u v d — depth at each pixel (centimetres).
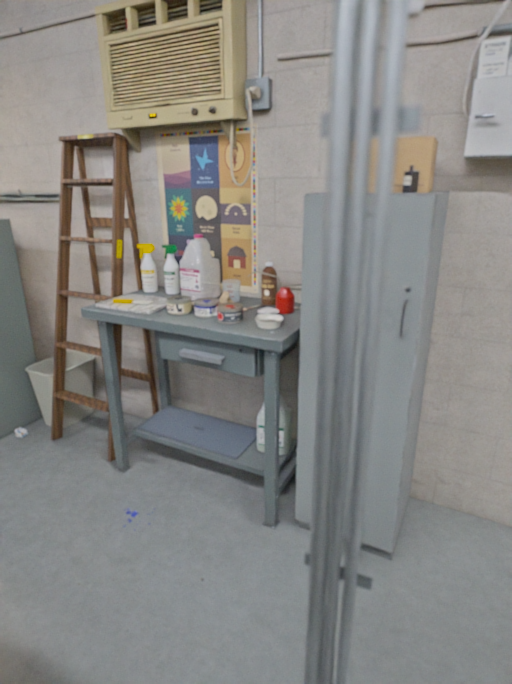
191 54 180.3
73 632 146.9
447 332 178.1
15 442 256.1
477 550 177.6
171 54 184.3
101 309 196.8
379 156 73.2
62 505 205.3
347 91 72.2
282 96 181.0
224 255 216.2
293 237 197.0
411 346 140.3
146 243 237.5
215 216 212.1
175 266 219.2
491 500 190.2
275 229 199.9
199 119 186.8
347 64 70.9
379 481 160.5
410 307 136.8
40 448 250.0
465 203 161.7
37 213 270.6
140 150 220.7
